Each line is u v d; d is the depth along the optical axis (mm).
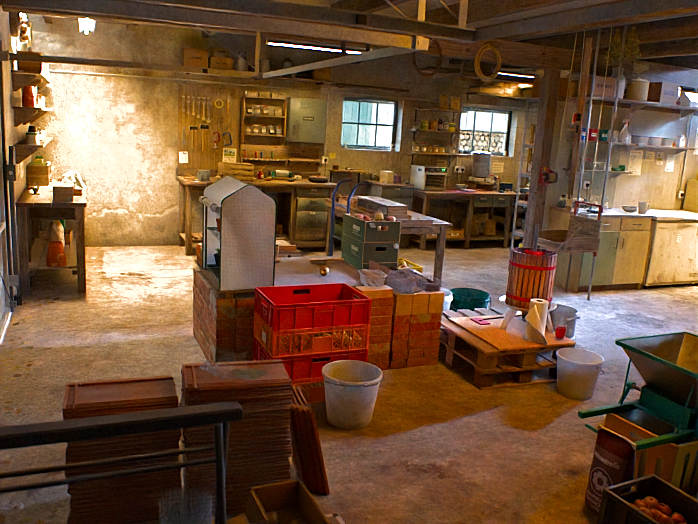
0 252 4724
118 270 6509
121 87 7299
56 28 6900
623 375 4403
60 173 7251
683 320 5900
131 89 7345
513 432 3460
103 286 5874
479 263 7974
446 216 9338
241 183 3901
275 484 2112
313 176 7950
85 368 3967
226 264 3828
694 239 7178
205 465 2487
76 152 7268
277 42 6686
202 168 7834
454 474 2997
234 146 7926
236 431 2498
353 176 8674
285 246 5745
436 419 3568
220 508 1812
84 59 4801
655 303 6483
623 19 4880
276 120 8092
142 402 2398
